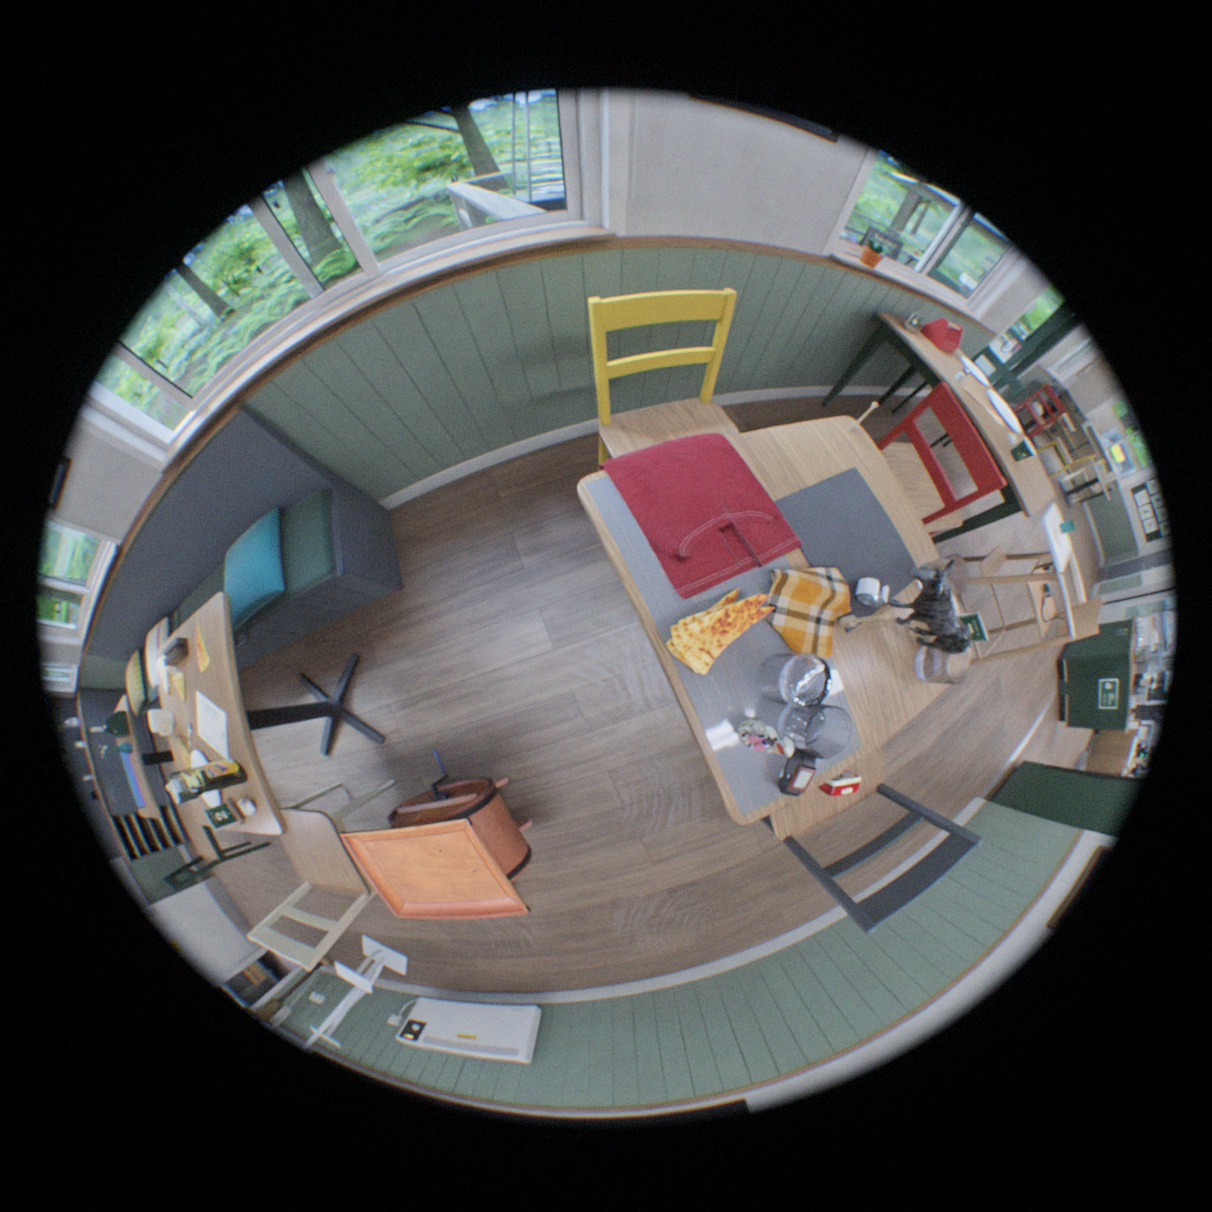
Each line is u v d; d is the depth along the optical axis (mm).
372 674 1222
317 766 1148
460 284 489
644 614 503
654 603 504
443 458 1180
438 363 727
